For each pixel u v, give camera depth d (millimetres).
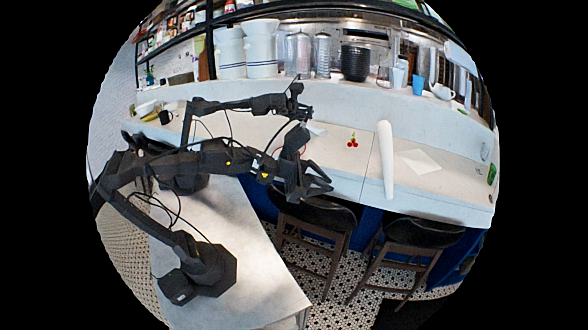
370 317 835
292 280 488
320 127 889
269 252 573
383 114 835
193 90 1309
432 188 538
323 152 750
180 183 799
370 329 746
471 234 601
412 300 845
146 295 789
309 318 896
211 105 624
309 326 843
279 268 523
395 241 714
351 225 681
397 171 630
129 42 1633
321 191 438
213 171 362
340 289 1064
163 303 344
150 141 1567
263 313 394
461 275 692
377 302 926
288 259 1297
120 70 1892
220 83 1162
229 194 806
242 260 544
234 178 900
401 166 655
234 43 998
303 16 3030
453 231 467
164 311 313
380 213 1039
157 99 1630
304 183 404
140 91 1796
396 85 823
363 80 911
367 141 822
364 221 1126
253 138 870
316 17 2932
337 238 806
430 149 759
